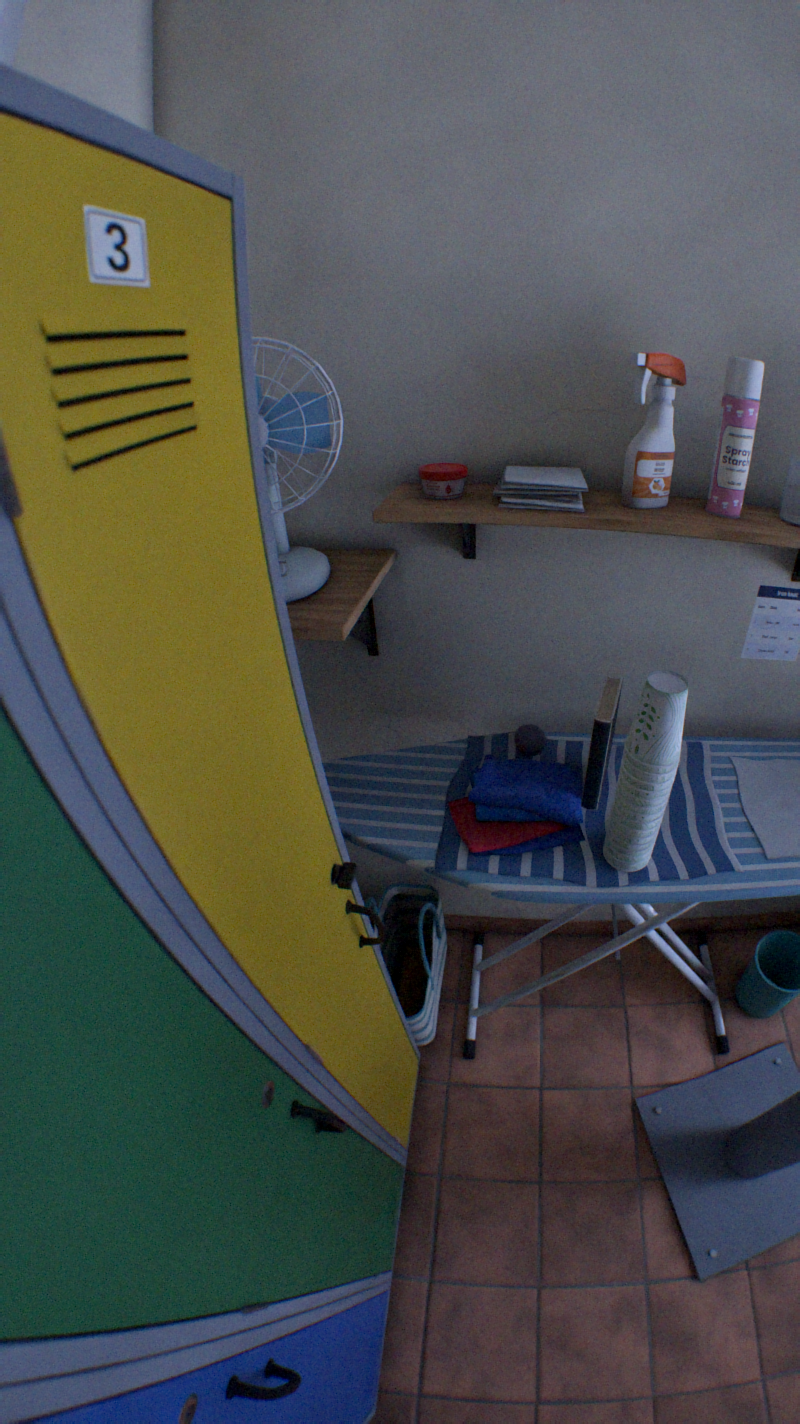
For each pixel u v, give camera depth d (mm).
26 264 137
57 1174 144
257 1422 202
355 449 814
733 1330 619
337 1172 519
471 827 846
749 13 411
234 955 362
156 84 452
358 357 732
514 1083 1162
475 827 847
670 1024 1305
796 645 991
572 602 960
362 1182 613
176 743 305
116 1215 169
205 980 315
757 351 706
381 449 815
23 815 175
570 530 886
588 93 505
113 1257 155
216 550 344
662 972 1454
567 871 790
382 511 704
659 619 973
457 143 552
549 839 833
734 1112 1061
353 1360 434
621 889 763
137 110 449
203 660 337
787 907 1517
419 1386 538
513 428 795
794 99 479
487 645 1013
